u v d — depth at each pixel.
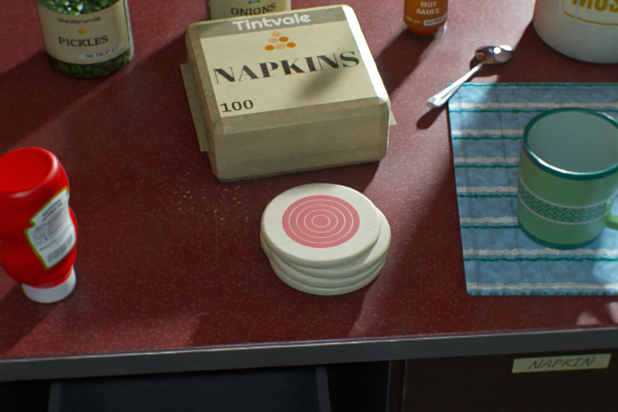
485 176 1.277
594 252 1.208
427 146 1.312
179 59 1.405
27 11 1.463
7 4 1.471
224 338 1.144
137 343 1.141
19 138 1.320
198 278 1.192
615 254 1.207
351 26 1.311
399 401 1.281
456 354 1.167
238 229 1.234
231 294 1.179
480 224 1.233
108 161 1.297
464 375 1.230
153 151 1.307
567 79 1.382
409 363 1.209
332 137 1.250
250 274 1.195
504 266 1.197
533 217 1.189
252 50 1.285
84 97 1.363
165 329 1.151
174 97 1.363
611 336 1.163
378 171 1.287
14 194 1.056
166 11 1.462
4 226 1.072
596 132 1.191
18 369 1.140
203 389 1.797
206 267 1.201
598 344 1.170
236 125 1.218
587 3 1.341
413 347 1.155
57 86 1.375
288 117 1.224
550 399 1.270
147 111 1.348
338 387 2.069
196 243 1.221
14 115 1.344
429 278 1.192
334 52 1.283
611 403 1.283
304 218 1.179
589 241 1.205
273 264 1.193
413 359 1.205
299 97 1.237
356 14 1.459
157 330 1.150
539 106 1.347
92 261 1.206
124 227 1.236
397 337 1.147
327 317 1.160
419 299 1.175
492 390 1.252
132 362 1.143
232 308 1.168
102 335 1.147
